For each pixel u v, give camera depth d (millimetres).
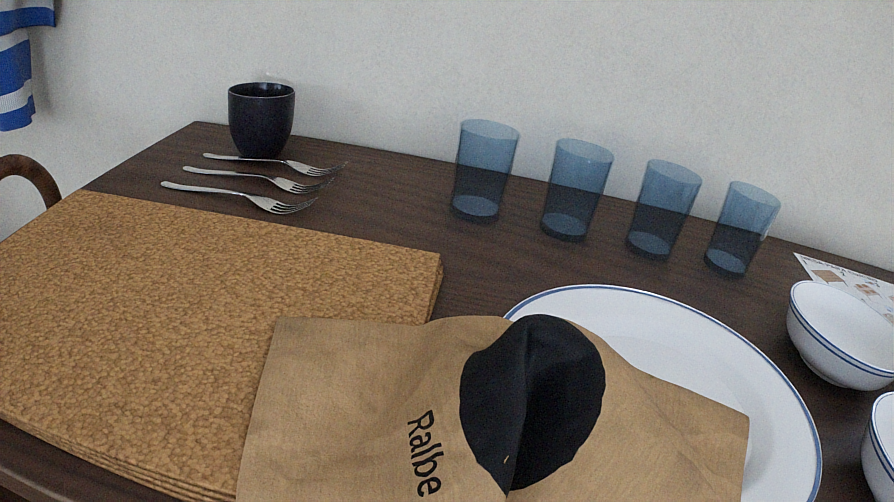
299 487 253
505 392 259
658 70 638
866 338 464
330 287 412
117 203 470
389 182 640
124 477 253
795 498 267
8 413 247
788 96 623
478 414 256
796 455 299
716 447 292
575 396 279
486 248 538
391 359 349
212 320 355
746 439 299
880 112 603
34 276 354
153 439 262
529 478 264
